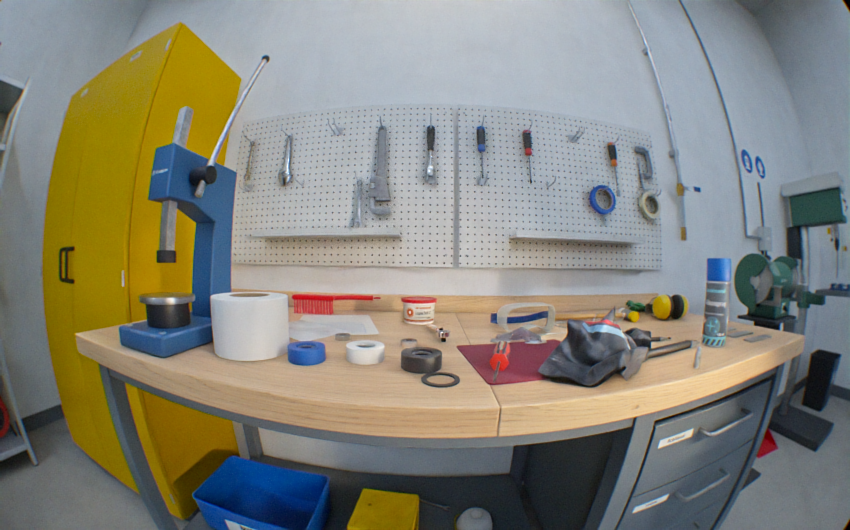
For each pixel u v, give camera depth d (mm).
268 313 475
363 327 784
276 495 807
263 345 465
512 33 1067
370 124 1067
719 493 365
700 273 1044
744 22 978
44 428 601
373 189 1023
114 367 355
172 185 441
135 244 658
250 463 818
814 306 981
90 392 630
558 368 417
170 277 828
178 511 618
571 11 1055
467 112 1055
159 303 418
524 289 1074
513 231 1053
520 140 1049
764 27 902
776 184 1006
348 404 339
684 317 767
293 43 1099
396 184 1065
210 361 417
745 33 984
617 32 1047
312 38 1096
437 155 1060
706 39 1016
